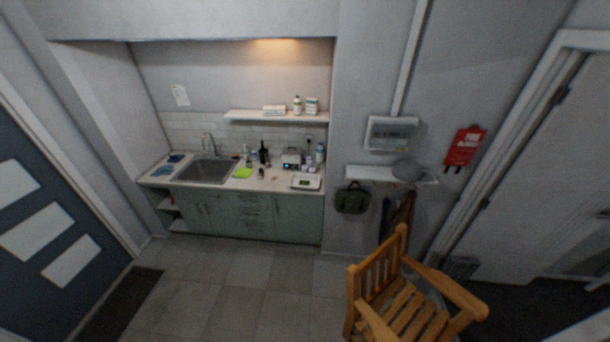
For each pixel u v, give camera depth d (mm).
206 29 1202
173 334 1764
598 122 1123
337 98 1339
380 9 1057
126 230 2214
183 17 1181
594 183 1329
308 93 1964
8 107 1339
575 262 1944
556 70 1047
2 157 1340
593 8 894
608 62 971
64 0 1203
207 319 1851
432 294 1990
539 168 1315
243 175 2084
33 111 1455
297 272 2188
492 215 1579
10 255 1400
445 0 1009
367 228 2017
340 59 1209
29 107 1435
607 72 993
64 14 1246
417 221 1883
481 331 1747
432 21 1060
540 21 1011
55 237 1648
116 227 2084
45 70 1469
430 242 2025
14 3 1244
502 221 1601
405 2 1030
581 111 1102
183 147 2501
